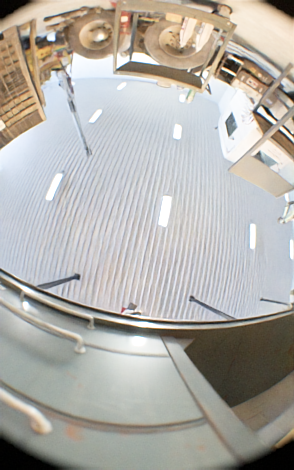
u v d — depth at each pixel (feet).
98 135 19.935
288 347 1.440
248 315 17.111
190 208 19.239
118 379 0.535
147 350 0.951
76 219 16.677
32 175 16.887
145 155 20.141
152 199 18.694
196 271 17.499
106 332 1.128
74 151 18.696
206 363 1.275
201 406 0.328
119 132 20.477
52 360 0.503
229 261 18.497
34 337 0.629
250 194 21.917
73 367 0.524
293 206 23.235
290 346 1.450
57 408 0.185
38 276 14.256
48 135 18.674
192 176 20.531
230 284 17.778
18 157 17.037
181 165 20.690
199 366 1.256
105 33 2.277
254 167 4.032
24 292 1.067
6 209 15.045
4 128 3.144
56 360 0.520
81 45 2.679
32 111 3.503
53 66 5.610
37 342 0.596
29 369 0.334
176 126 21.950
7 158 16.680
